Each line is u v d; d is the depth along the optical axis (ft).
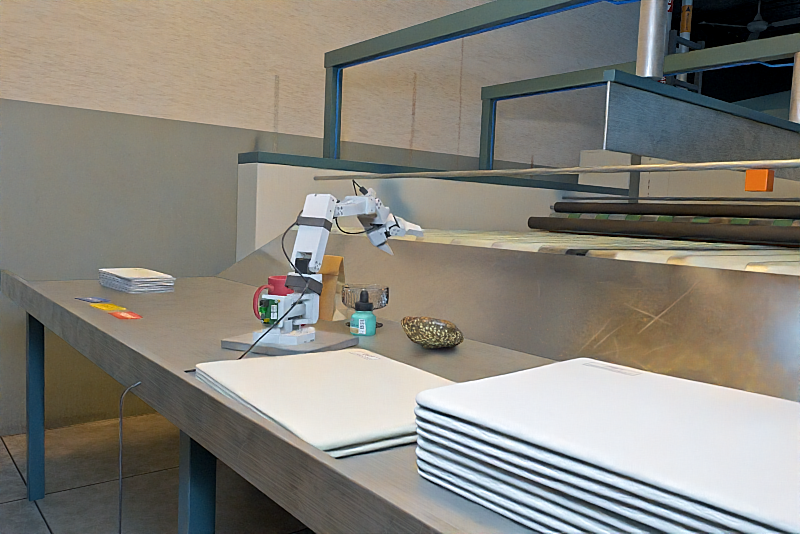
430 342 3.763
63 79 7.879
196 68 8.862
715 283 3.759
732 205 8.703
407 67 11.080
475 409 1.788
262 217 7.796
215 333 4.056
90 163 8.146
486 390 1.995
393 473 1.984
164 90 8.626
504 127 12.668
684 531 1.348
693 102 5.454
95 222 8.244
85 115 8.063
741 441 1.628
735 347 3.239
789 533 1.217
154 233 8.710
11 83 7.551
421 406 1.950
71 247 8.098
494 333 4.167
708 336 3.384
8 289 5.736
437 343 3.756
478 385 2.056
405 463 2.068
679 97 5.303
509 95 9.882
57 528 5.665
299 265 3.803
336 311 4.766
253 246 7.809
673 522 1.380
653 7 4.963
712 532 1.302
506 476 1.706
